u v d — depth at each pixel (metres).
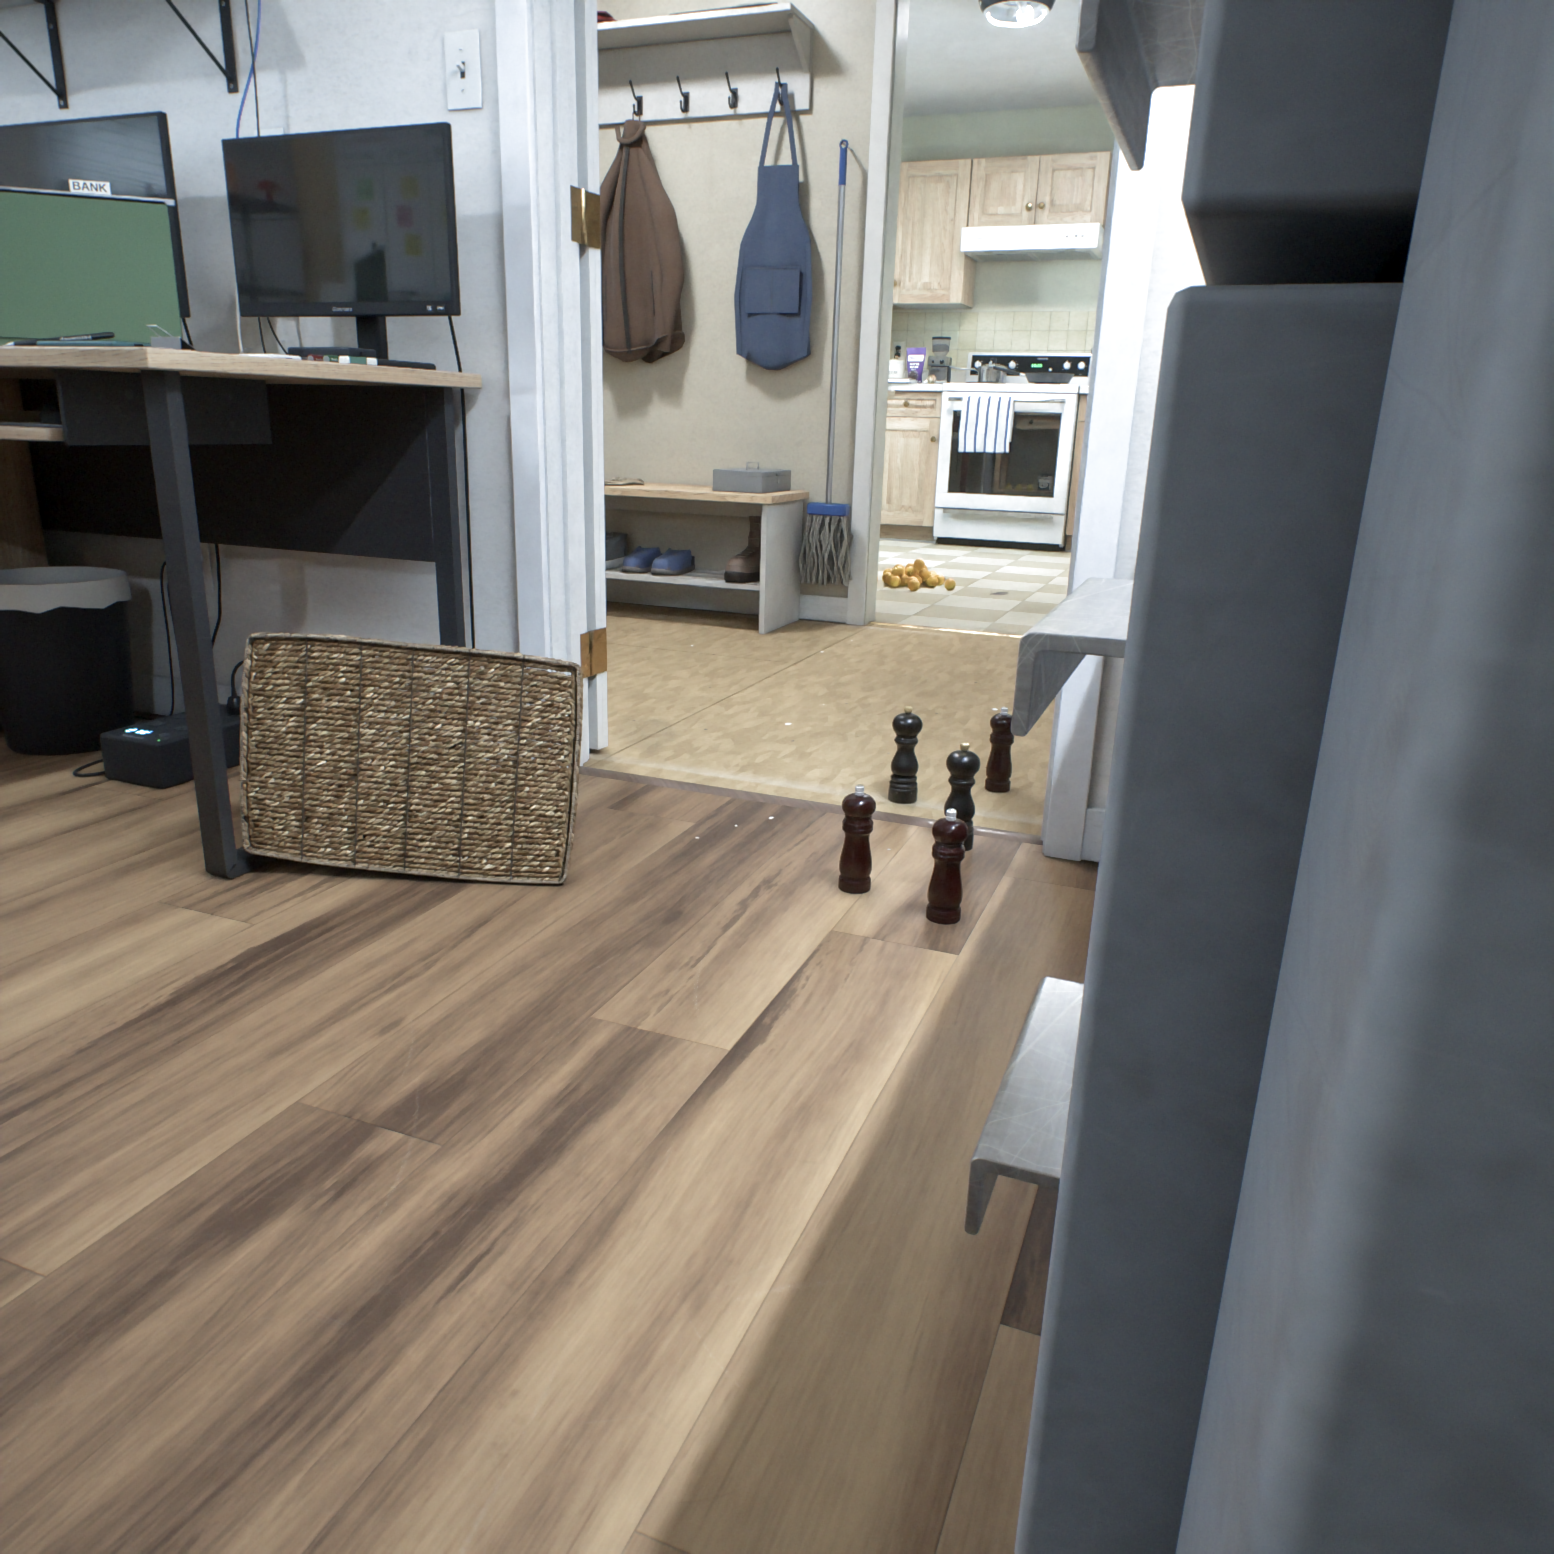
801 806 2.102
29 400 2.369
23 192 1.653
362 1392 0.823
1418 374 0.060
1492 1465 0.053
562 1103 1.176
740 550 4.132
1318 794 0.078
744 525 4.100
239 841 1.858
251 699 1.676
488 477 2.115
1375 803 0.053
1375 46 0.078
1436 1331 0.052
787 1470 0.771
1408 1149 0.051
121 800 2.034
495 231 1.978
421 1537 0.718
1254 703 0.092
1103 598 0.305
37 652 2.204
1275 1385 0.059
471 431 2.102
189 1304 0.899
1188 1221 0.107
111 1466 0.760
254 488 2.211
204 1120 1.130
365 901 1.646
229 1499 0.739
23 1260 0.940
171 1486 0.747
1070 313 6.815
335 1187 1.039
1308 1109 0.060
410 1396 0.821
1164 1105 0.104
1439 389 0.052
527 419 2.035
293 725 1.682
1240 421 0.087
